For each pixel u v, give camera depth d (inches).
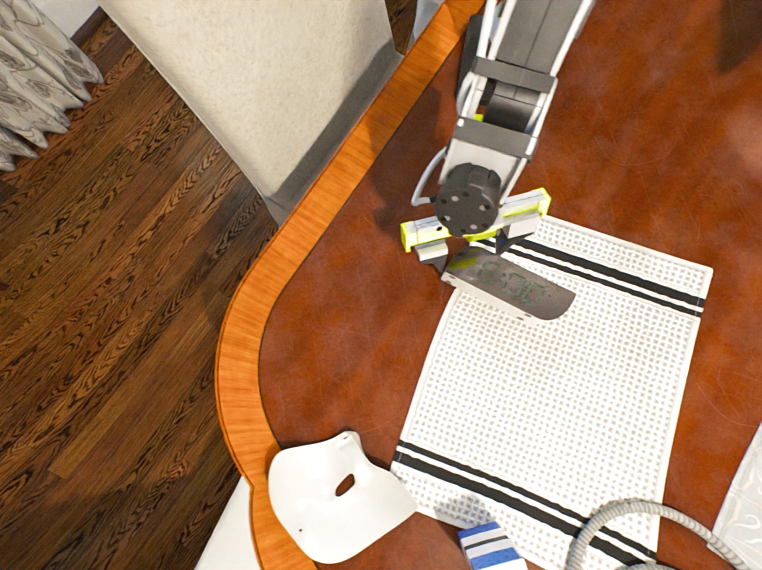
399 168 27.06
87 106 60.63
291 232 26.20
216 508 50.90
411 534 23.00
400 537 22.97
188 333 54.79
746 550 23.19
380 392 24.38
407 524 23.09
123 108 60.69
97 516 50.85
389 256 25.95
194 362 54.09
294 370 24.59
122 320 55.06
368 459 23.69
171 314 55.25
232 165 59.28
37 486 51.52
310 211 26.47
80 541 50.45
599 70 28.40
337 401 24.27
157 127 60.24
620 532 23.06
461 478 23.44
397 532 23.01
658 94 28.06
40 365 53.99
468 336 24.93
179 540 50.31
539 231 26.20
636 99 28.01
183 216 57.80
